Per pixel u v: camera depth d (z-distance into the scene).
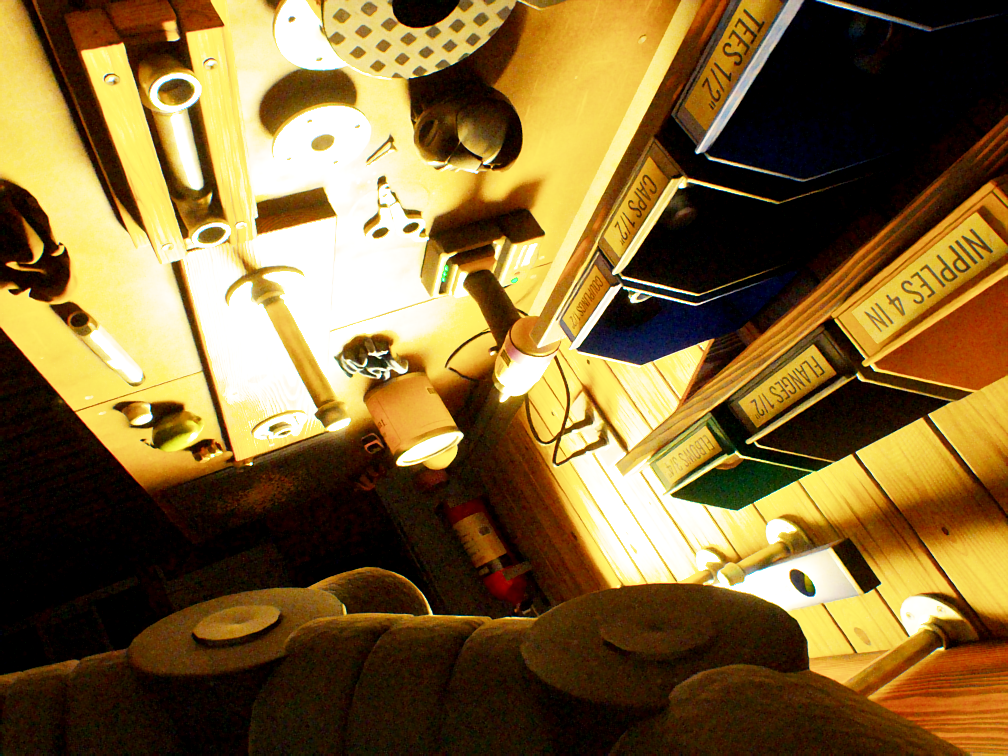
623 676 0.056
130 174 0.478
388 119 0.616
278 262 0.701
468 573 2.812
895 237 0.341
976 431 0.545
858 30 0.421
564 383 1.047
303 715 0.063
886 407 0.533
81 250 0.590
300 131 0.558
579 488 1.234
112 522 3.617
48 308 0.636
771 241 0.585
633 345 0.678
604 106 0.739
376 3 0.328
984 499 0.562
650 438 0.612
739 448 0.517
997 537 0.565
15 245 0.534
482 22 0.367
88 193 0.539
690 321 0.704
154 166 0.481
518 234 0.837
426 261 0.852
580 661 0.059
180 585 4.607
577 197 0.891
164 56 0.421
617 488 1.112
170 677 0.066
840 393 0.530
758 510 0.831
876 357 0.366
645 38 0.667
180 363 0.825
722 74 0.388
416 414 1.134
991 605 0.595
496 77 0.628
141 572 4.578
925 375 0.380
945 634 0.634
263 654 0.068
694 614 0.064
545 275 1.062
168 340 0.771
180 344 0.789
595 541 1.272
